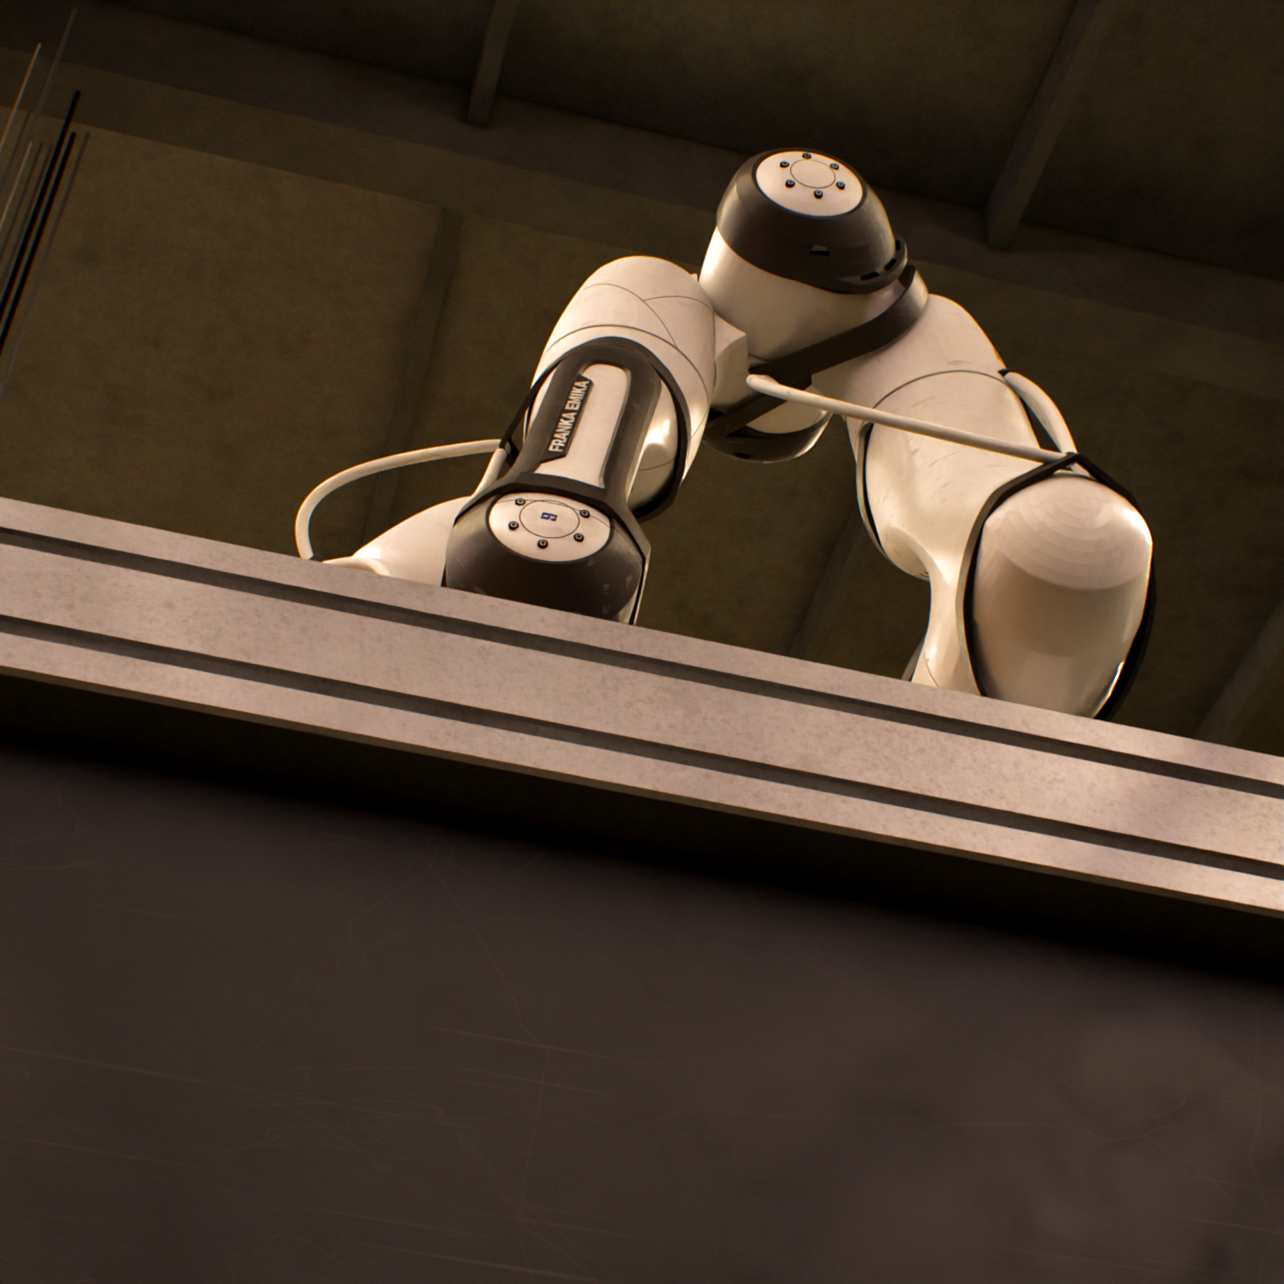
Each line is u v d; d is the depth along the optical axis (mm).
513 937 785
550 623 846
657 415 1338
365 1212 702
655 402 1332
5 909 741
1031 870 827
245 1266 681
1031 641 1267
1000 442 1286
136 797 784
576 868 811
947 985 819
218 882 769
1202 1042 831
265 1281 679
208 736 788
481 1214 712
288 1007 744
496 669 824
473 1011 761
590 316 1437
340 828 797
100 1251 672
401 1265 694
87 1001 727
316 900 774
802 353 1489
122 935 746
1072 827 847
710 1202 735
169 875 766
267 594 831
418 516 1316
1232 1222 781
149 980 737
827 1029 792
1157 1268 761
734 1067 772
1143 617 1315
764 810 811
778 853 824
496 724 817
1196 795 871
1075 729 878
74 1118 699
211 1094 716
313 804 801
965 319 1497
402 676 810
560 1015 768
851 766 836
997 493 1276
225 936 756
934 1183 761
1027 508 1261
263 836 786
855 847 820
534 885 802
